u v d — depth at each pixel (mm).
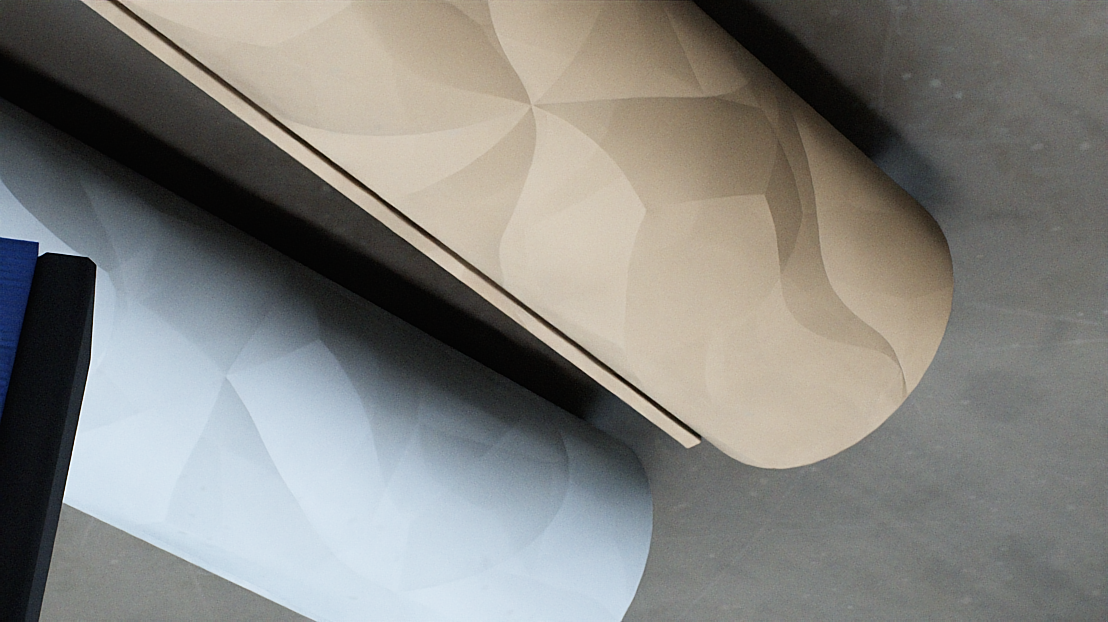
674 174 436
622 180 431
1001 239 515
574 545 515
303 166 494
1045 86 487
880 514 577
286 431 481
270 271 486
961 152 498
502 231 434
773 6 470
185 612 593
